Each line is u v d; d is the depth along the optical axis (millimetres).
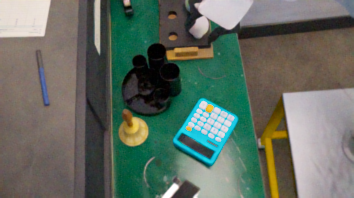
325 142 1222
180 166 1097
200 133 1120
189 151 1084
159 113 1171
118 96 1219
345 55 2022
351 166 1176
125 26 1340
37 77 905
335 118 1256
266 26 2035
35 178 791
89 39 998
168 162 1106
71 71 904
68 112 856
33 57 932
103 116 1075
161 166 1103
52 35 957
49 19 980
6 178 796
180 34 1269
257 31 2072
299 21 2018
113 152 1135
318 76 1982
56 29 964
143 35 1317
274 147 1833
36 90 889
